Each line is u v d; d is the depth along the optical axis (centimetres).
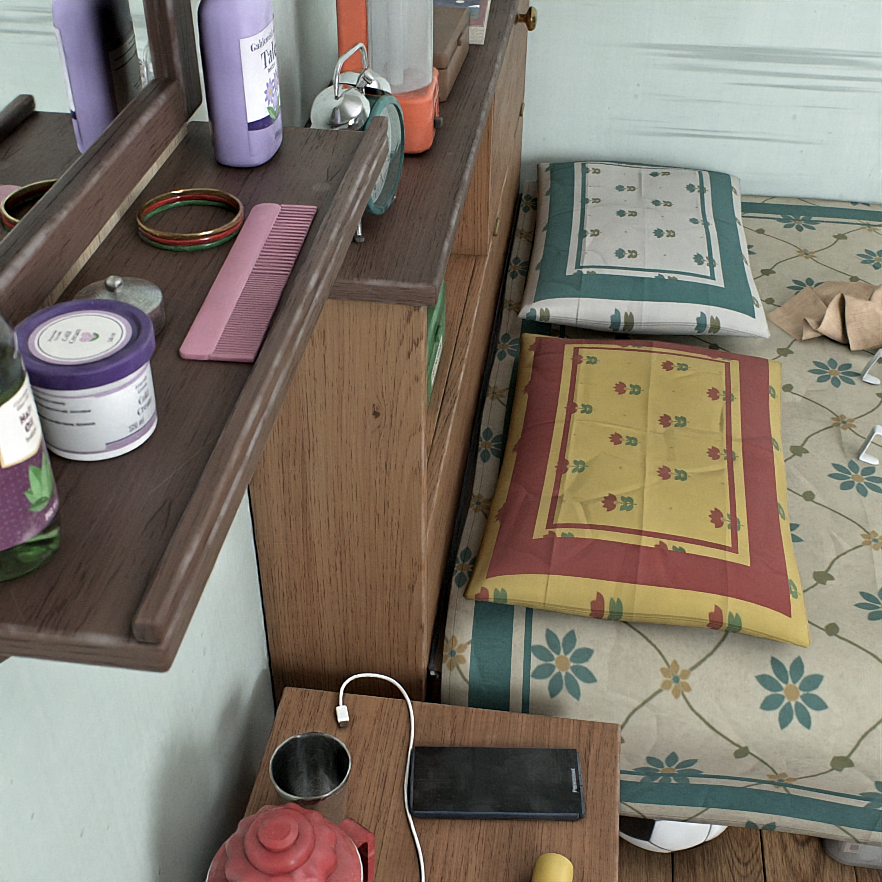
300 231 70.2
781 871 158.8
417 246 98.5
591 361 150.7
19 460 44.0
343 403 102.8
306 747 101.6
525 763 108.8
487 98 125.3
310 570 116.2
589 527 124.9
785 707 119.6
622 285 168.5
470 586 123.7
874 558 135.6
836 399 160.9
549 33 201.4
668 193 189.2
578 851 102.5
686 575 121.4
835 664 121.3
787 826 130.2
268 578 117.7
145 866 91.3
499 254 180.4
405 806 105.7
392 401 101.9
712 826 150.6
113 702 81.2
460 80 129.2
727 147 209.5
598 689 121.6
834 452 151.5
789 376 165.3
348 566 115.1
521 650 123.6
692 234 176.8
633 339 172.7
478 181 153.0
